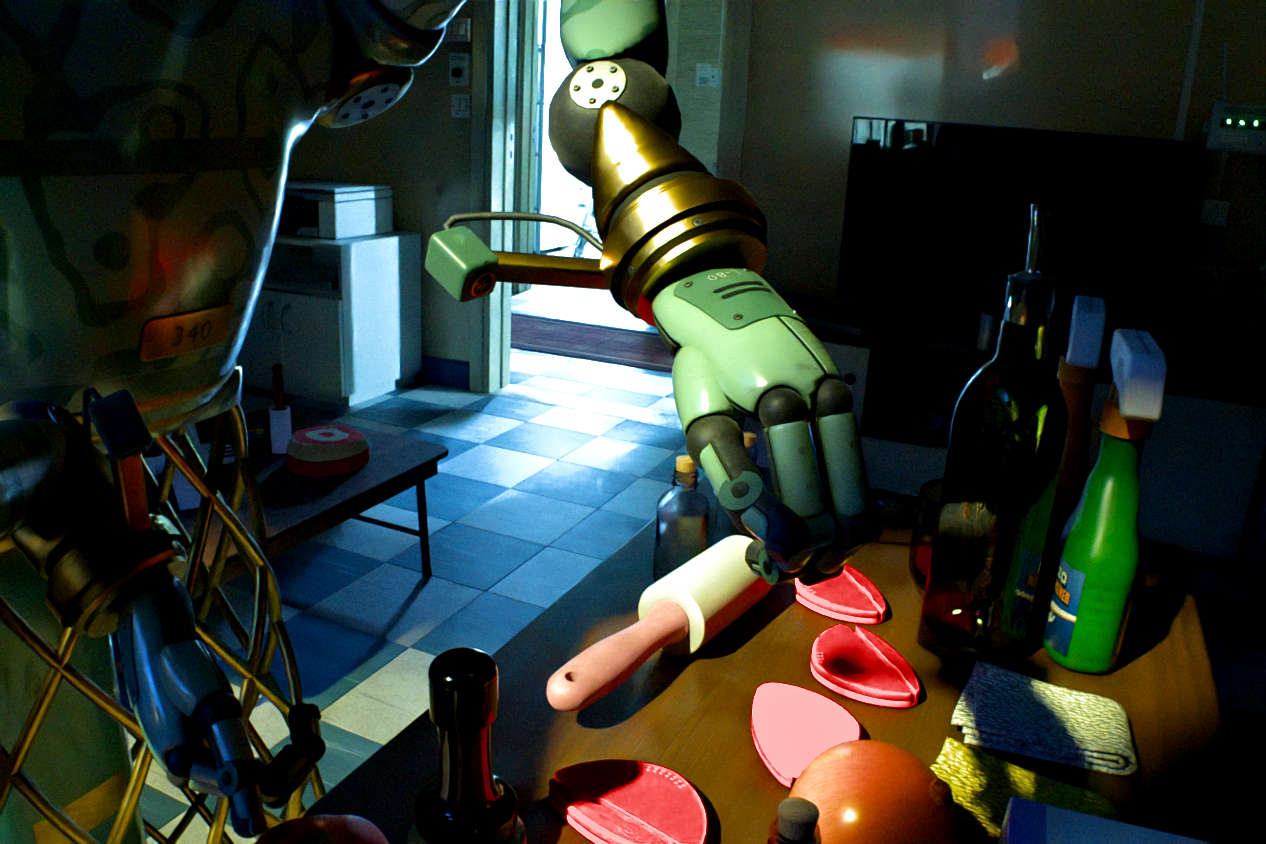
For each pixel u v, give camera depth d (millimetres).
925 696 601
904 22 2893
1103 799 482
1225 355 2472
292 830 381
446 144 3691
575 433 3461
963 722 556
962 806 478
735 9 3087
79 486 419
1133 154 2542
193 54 432
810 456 296
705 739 550
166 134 430
